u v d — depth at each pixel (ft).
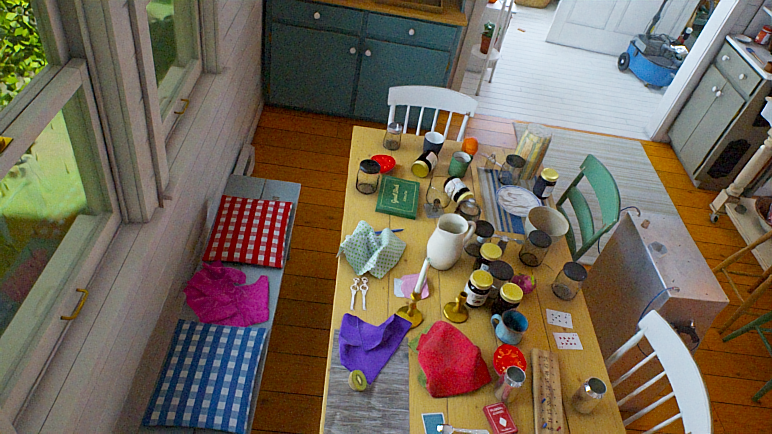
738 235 12.077
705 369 9.236
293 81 11.978
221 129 8.804
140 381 6.349
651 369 7.573
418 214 7.112
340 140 12.214
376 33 11.180
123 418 5.932
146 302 6.161
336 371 5.283
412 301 5.672
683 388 5.394
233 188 8.377
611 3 16.907
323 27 11.187
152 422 5.587
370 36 11.294
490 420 5.122
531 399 5.418
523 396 5.428
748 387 9.113
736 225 11.492
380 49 11.416
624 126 14.756
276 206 8.052
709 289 6.635
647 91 16.517
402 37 11.225
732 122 11.976
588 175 7.897
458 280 6.396
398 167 7.760
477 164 8.124
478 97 14.609
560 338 6.024
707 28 12.747
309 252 9.670
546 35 18.340
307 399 7.688
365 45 11.364
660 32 17.316
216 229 7.560
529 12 19.578
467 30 12.471
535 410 5.268
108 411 5.442
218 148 8.745
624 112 15.326
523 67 16.340
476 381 5.366
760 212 11.044
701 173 12.753
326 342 8.404
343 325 5.620
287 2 10.791
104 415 5.348
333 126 12.556
